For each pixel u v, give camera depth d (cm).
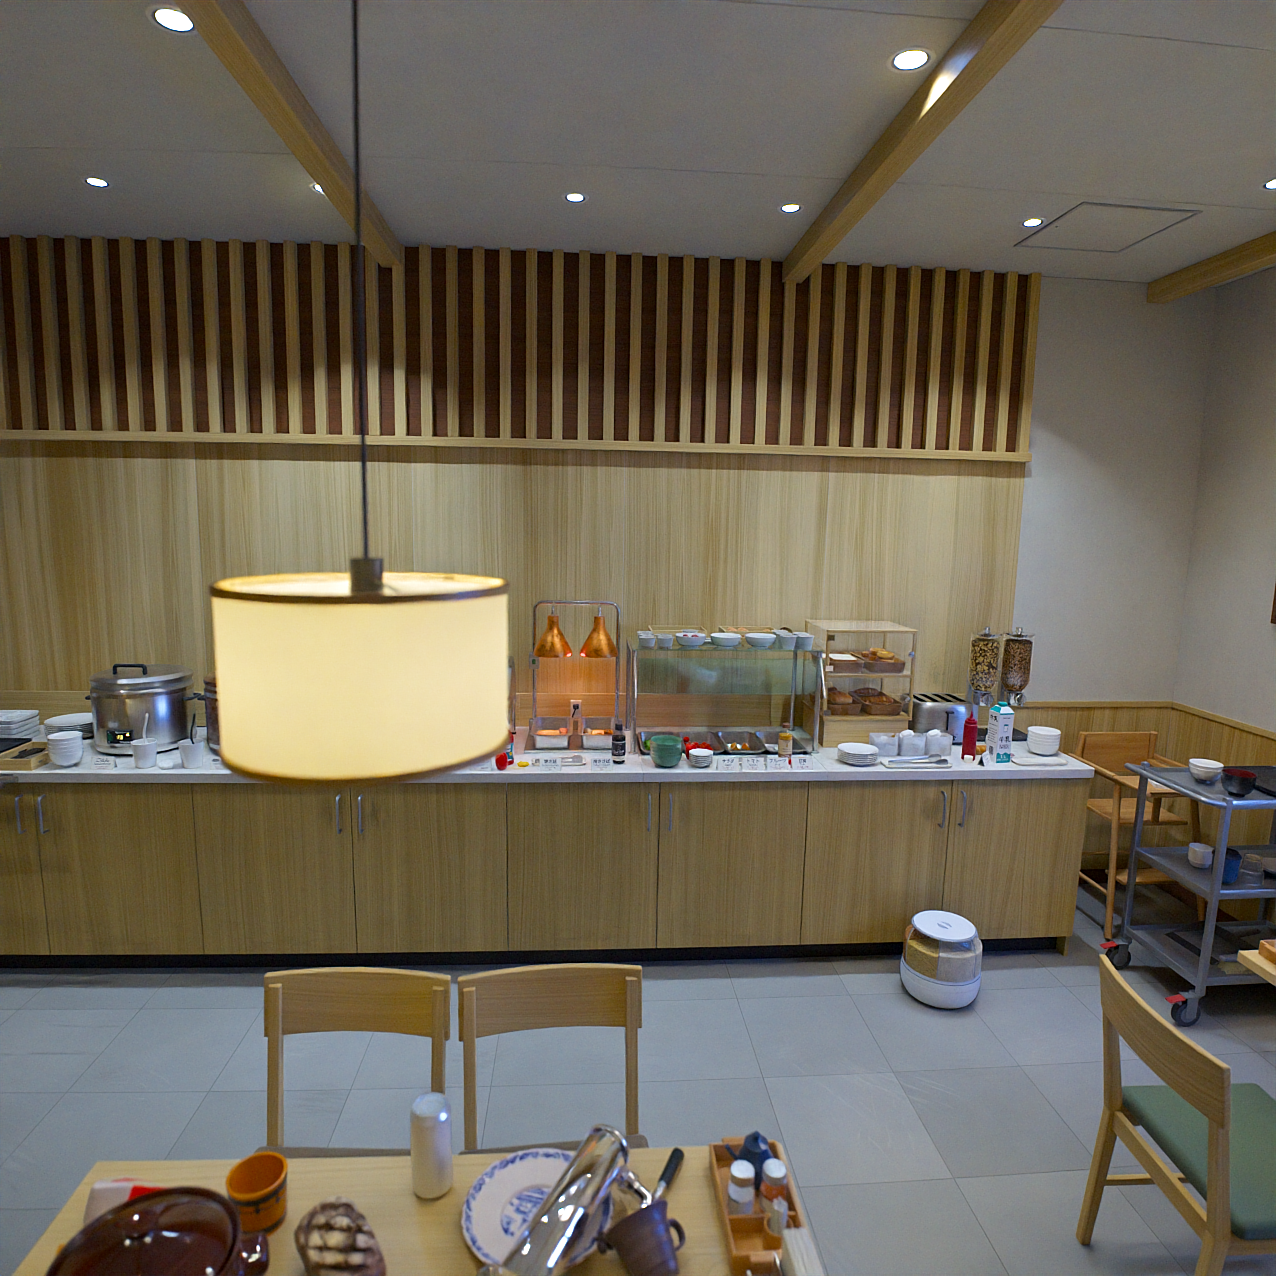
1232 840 359.2
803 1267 104.1
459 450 356.1
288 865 306.6
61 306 334.3
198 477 349.7
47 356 333.3
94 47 193.4
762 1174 129.0
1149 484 381.1
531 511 362.2
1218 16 173.3
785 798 317.0
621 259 348.0
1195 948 312.1
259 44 186.0
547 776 306.5
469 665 78.7
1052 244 320.7
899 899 326.9
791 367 356.2
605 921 319.2
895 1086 258.0
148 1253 93.1
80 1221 120.7
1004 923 332.1
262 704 73.1
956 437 366.0
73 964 314.3
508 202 291.9
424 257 338.5
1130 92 206.5
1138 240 312.6
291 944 311.3
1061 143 236.2
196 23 170.2
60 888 301.6
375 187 279.4
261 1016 288.1
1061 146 238.1
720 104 219.9
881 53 193.5
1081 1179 219.8
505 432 351.5
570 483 361.6
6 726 324.1
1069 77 200.8
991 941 341.5
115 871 302.2
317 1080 255.6
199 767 303.3
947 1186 217.7
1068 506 379.8
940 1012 298.4
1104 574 386.0
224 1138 229.7
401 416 347.4
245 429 343.5
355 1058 266.9
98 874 301.9
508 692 325.0
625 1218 113.4
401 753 74.6
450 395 347.6
